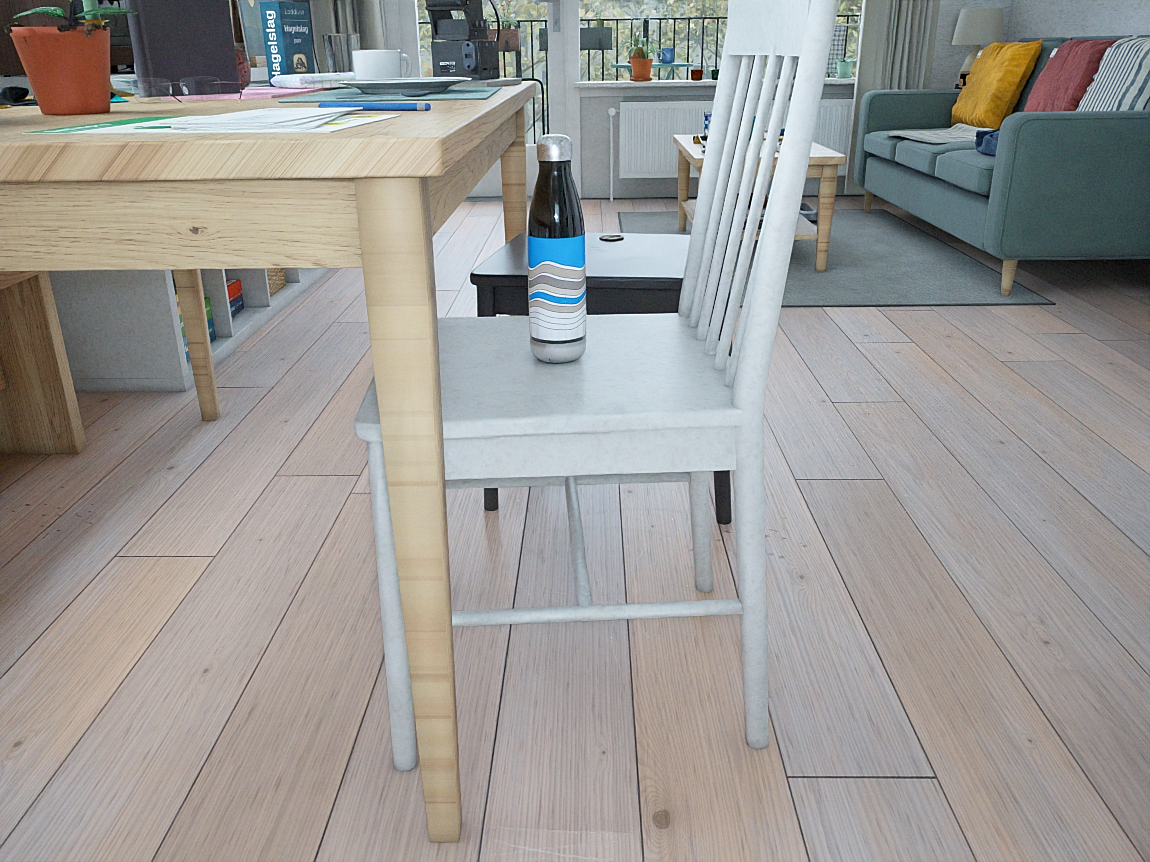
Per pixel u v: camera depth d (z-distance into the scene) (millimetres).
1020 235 3128
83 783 1148
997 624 1433
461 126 866
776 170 986
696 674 1330
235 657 1383
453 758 1008
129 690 1315
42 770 1170
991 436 2116
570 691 1299
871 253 3950
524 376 1122
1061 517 1751
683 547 1667
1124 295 3264
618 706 1268
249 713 1265
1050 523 1730
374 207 785
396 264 802
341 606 1506
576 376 1120
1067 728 1214
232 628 1453
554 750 1190
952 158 3531
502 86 1735
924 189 3883
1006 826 1064
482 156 1378
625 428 1009
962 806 1093
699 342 1241
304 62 1775
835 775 1142
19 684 1331
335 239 811
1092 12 4246
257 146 745
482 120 1030
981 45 5142
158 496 1892
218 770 1166
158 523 1783
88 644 1419
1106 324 2934
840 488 1879
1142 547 1643
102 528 1767
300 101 1280
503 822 1080
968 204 3431
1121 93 3162
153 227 811
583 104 5373
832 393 2391
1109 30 4108
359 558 1648
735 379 1014
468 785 1136
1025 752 1174
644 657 1369
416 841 1056
